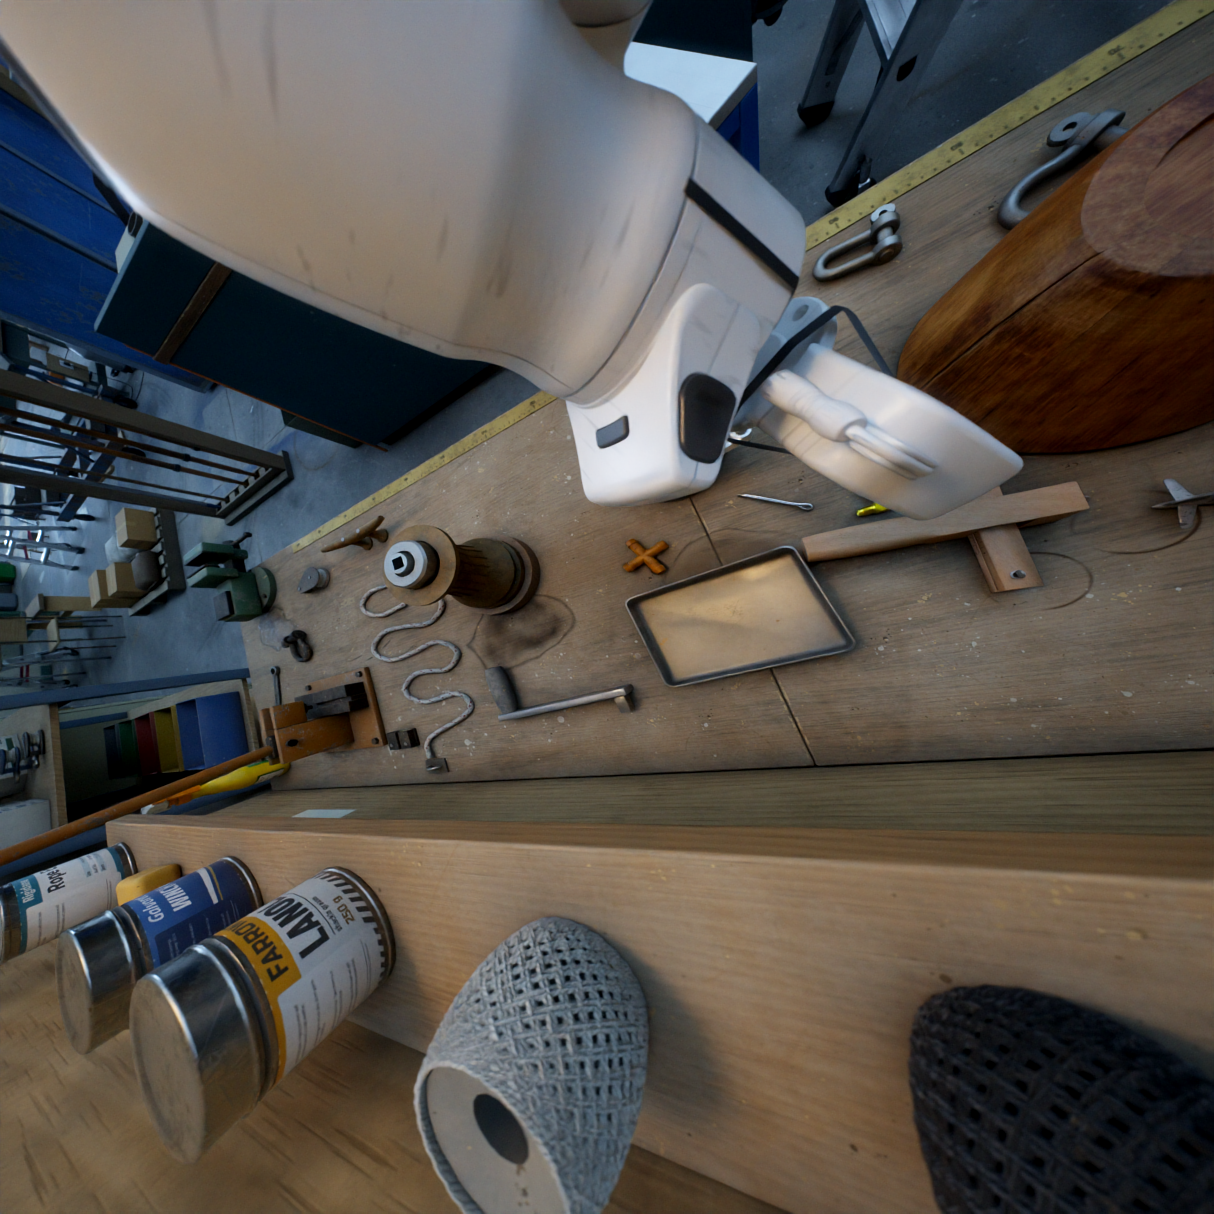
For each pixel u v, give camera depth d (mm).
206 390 3149
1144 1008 78
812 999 106
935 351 309
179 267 1077
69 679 5335
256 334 1314
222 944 160
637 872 130
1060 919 84
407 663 689
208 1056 130
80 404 1795
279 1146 154
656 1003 126
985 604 334
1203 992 75
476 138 72
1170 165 200
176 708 1081
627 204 88
